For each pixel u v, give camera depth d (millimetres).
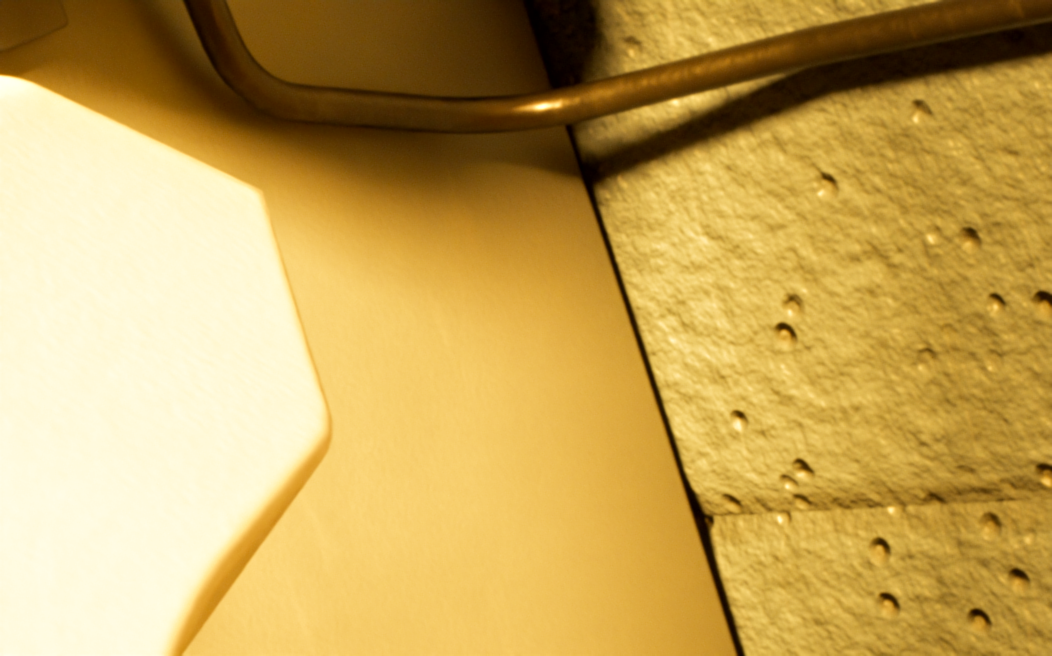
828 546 474
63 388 88
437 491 453
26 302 93
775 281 457
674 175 465
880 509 464
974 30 395
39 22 407
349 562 441
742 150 452
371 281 447
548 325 470
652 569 481
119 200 107
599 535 474
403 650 447
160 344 96
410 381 451
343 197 444
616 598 476
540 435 467
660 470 484
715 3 444
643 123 466
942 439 443
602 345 477
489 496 459
